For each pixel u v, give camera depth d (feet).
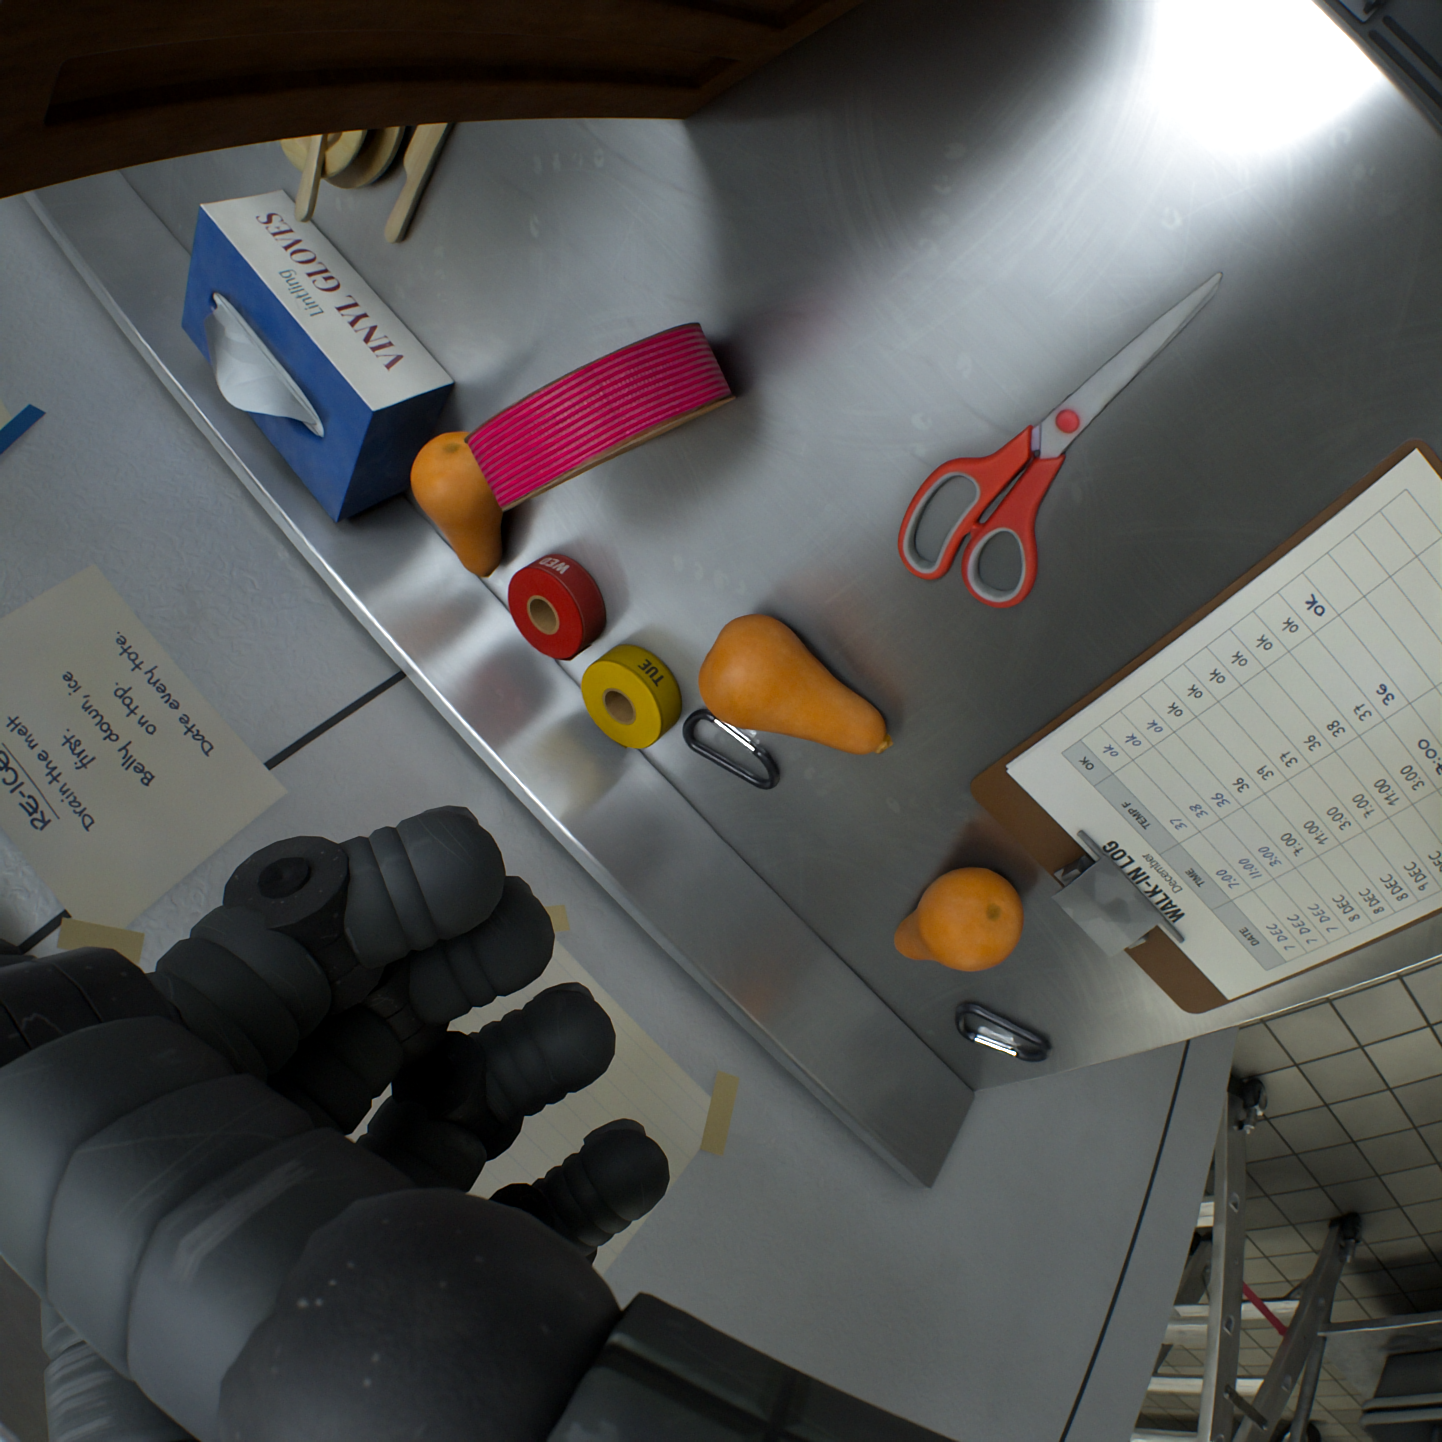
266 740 1.752
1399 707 1.120
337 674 1.916
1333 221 0.852
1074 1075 2.591
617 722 2.027
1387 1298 5.735
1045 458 1.234
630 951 2.005
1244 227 0.921
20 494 1.625
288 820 1.705
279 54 0.600
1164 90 0.872
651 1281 1.648
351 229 1.729
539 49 0.844
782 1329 1.731
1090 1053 1.919
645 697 1.925
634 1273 1.639
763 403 1.469
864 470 1.441
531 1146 1.653
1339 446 1.004
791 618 1.704
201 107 0.573
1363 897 1.309
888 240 1.192
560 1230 0.330
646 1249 1.679
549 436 1.203
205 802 1.605
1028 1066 2.065
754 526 1.629
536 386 1.715
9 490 1.611
